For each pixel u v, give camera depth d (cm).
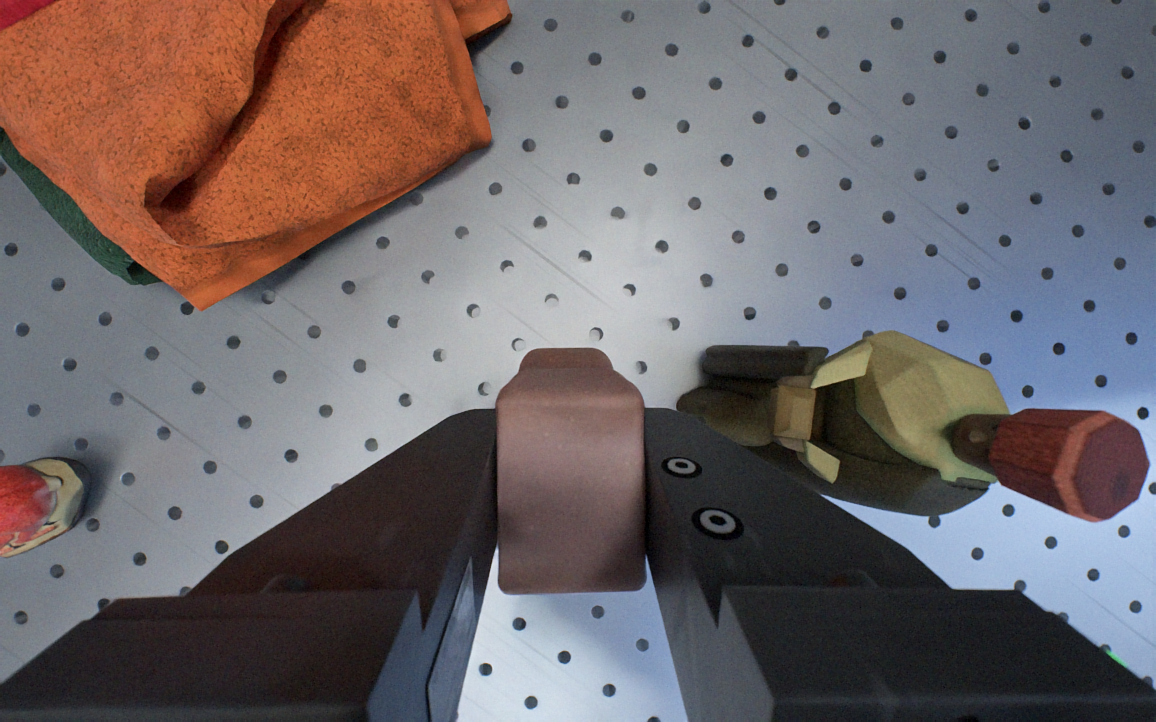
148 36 12.5
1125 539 19.9
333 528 6.9
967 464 8.8
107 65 12.3
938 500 9.3
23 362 18.6
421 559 6.2
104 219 14.4
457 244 19.2
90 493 18.6
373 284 19.0
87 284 18.7
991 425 8.1
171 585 18.7
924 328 19.7
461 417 11.3
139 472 18.7
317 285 19.0
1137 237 20.0
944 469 9.0
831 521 7.0
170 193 13.5
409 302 19.1
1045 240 19.9
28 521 15.6
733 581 5.7
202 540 18.8
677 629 6.9
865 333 20.2
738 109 19.5
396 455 9.3
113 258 15.6
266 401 18.9
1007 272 19.8
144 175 11.8
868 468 10.3
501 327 19.2
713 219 19.5
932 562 19.6
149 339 18.8
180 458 18.8
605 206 19.4
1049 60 20.0
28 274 18.6
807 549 6.4
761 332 19.5
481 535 8.3
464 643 6.8
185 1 12.5
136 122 11.9
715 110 19.5
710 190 19.5
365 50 14.9
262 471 18.8
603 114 19.4
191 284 15.6
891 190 19.7
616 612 19.2
